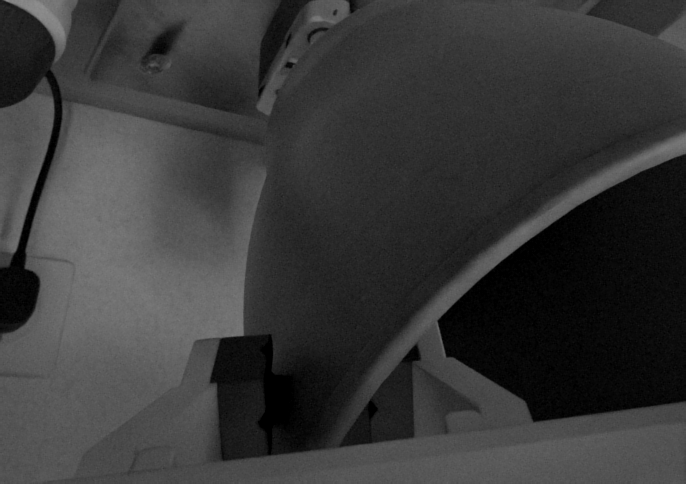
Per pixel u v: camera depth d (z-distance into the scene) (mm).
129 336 569
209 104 615
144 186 649
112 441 119
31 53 347
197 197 671
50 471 491
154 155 671
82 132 646
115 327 567
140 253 612
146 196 644
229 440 137
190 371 138
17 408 501
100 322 563
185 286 617
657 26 584
